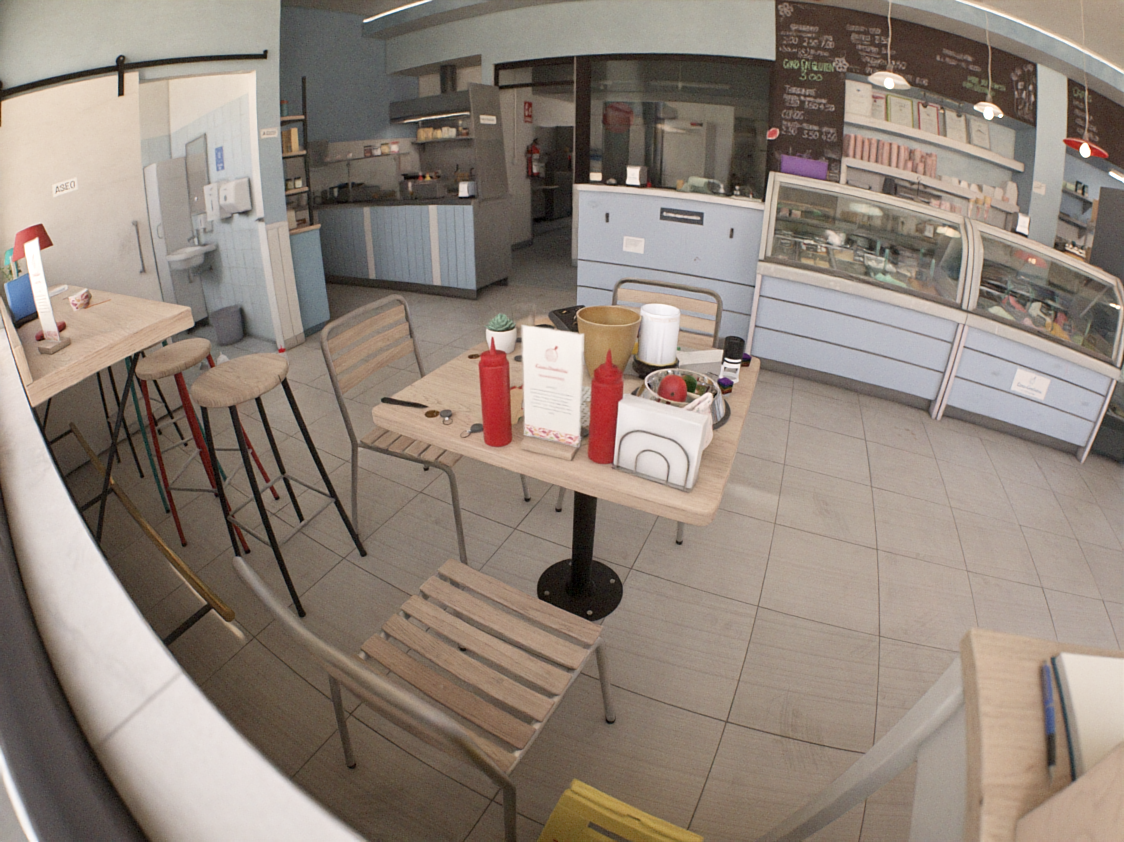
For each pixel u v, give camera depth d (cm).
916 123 355.5
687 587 156.0
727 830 83.6
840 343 272.4
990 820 16.6
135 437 229.0
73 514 38.0
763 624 139.9
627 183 311.0
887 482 201.5
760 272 274.9
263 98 252.6
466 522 184.6
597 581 158.5
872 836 72.6
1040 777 17.4
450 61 511.3
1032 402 215.3
